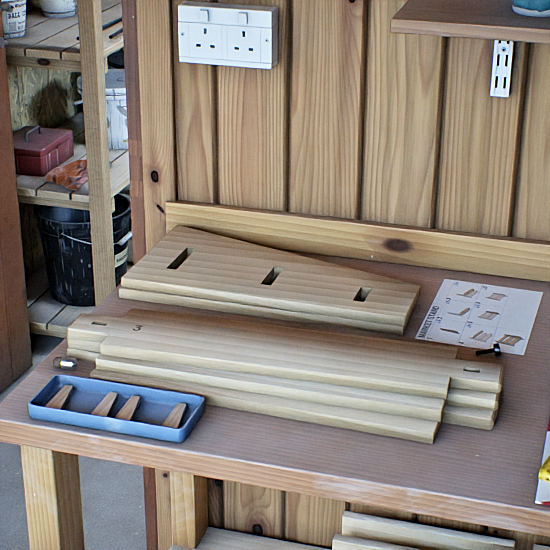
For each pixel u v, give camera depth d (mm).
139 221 2001
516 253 1816
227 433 1420
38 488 1523
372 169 1848
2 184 3059
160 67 1868
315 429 1430
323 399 1452
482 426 1431
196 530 2118
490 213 1822
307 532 2156
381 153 1834
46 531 1548
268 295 1700
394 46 1763
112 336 1548
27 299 3527
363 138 1839
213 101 1882
